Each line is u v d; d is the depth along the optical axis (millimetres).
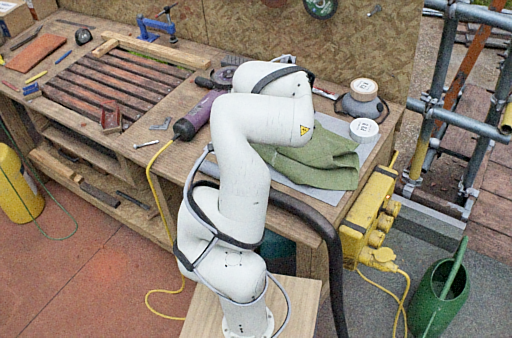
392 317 1713
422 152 1784
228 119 695
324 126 1341
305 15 1376
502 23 1185
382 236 1328
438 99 1578
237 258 799
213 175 1209
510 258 1836
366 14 1248
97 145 1541
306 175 1182
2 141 2682
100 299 1862
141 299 1855
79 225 2161
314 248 1063
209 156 1293
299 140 726
